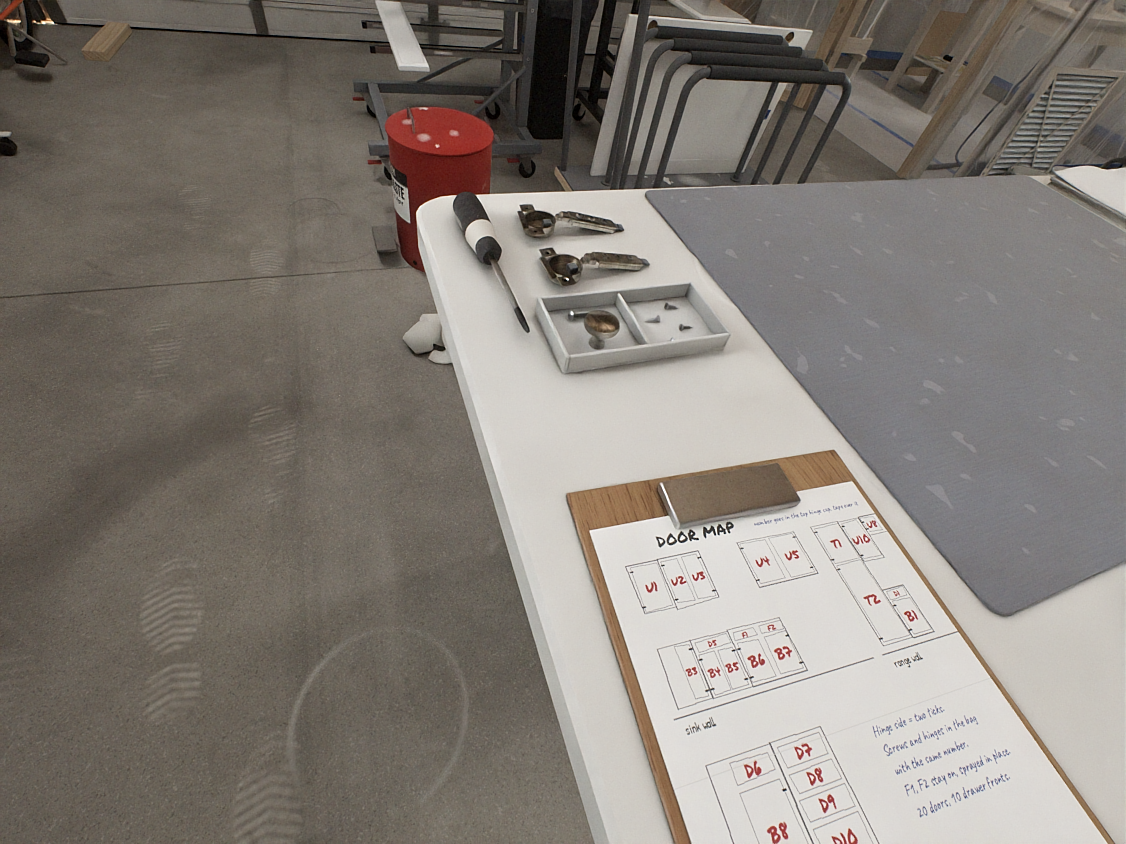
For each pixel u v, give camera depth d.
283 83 2.415
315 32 2.797
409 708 0.897
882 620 0.321
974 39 3.264
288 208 1.787
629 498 0.353
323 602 0.987
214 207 1.729
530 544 0.325
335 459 1.188
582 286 0.505
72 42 2.367
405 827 0.797
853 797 0.258
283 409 1.255
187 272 1.511
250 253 1.606
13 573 0.942
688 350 0.457
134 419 1.178
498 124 2.472
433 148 1.376
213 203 1.743
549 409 0.398
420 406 1.322
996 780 0.273
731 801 0.250
